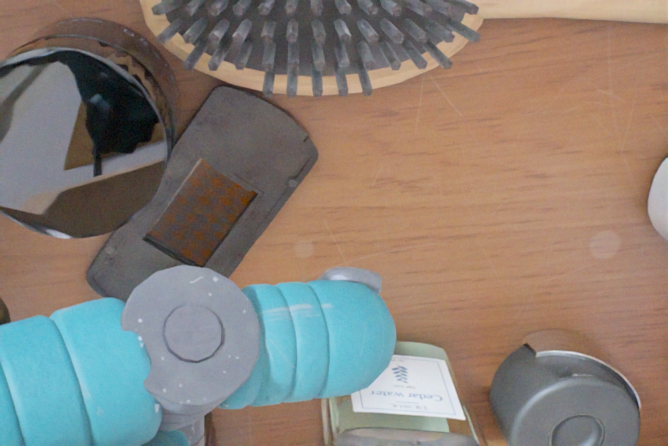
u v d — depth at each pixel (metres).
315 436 0.372
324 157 0.326
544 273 0.350
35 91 0.260
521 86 0.321
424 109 0.322
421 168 0.330
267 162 0.319
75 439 0.096
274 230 0.336
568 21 0.313
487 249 0.345
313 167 0.327
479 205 0.337
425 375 0.328
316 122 0.321
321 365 0.110
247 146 0.316
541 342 0.350
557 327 0.360
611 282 0.354
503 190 0.336
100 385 0.097
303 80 0.300
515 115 0.325
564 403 0.329
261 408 0.365
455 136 0.326
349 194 0.332
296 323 0.110
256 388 0.108
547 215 0.341
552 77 0.320
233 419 0.367
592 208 0.341
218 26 0.278
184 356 0.101
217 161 0.317
